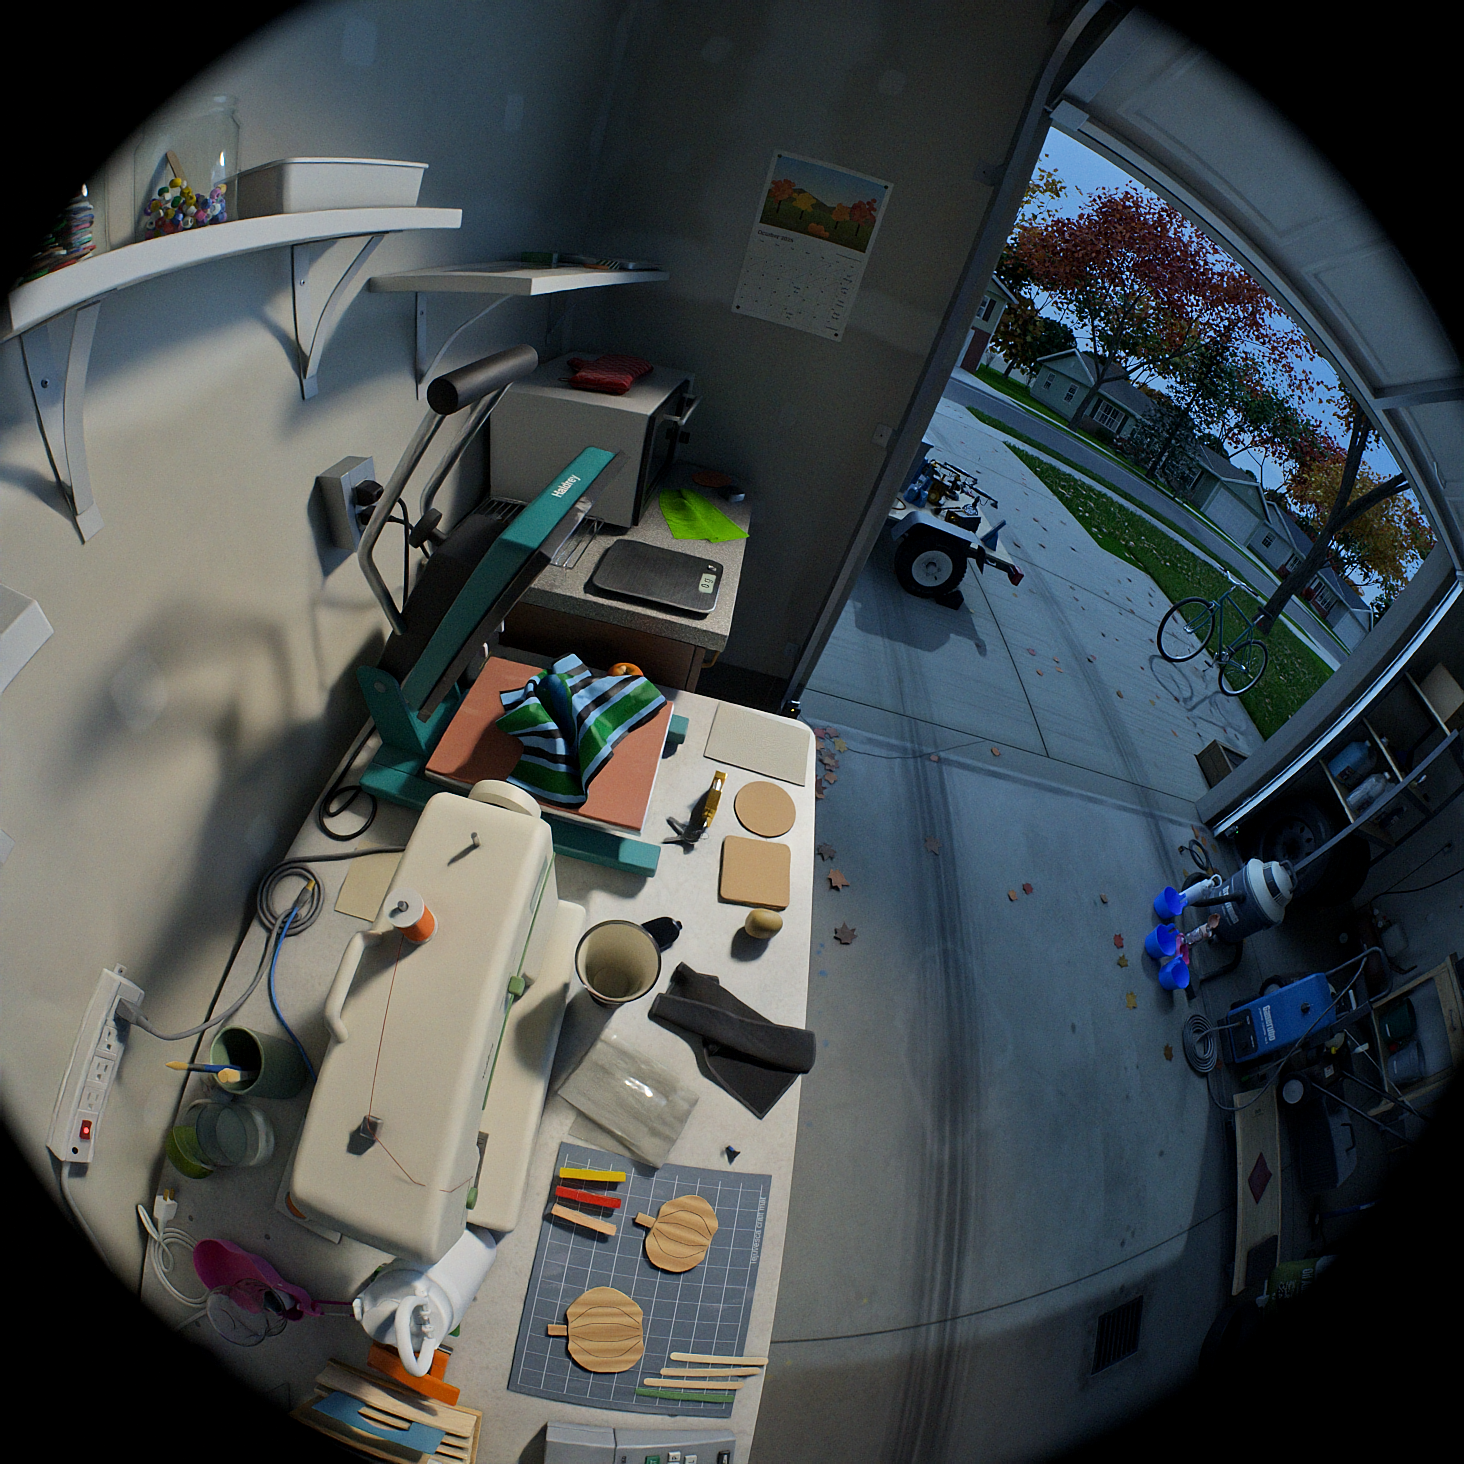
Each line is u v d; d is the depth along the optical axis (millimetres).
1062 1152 1049
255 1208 267
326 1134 213
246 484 390
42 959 176
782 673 1901
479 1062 289
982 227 745
